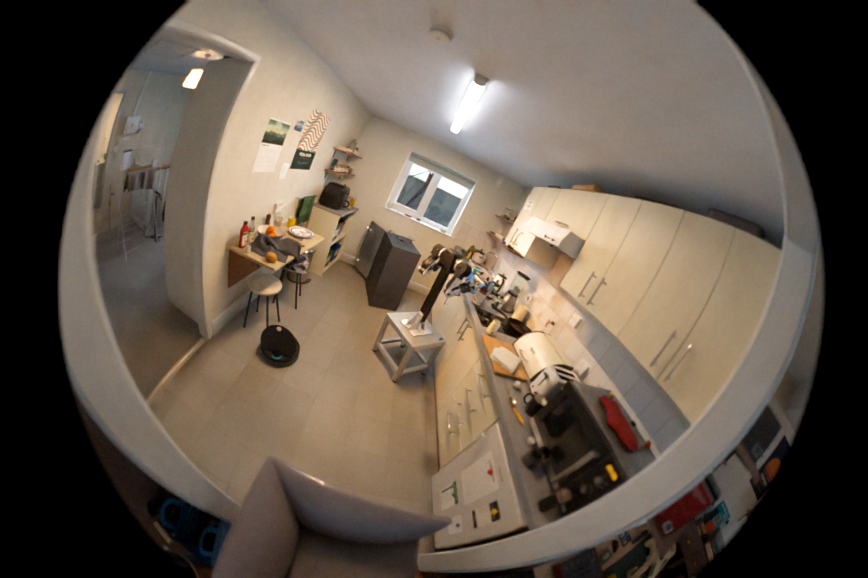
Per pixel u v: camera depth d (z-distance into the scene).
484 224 3.579
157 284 1.138
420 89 1.348
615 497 0.299
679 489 0.167
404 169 3.269
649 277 0.790
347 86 1.669
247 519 0.268
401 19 0.536
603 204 1.218
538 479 0.678
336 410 1.492
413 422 1.727
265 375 1.383
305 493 0.473
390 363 2.059
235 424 0.933
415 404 1.911
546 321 1.873
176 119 1.235
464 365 1.676
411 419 1.746
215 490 0.305
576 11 0.231
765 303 0.208
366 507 0.521
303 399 1.417
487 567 0.418
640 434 0.661
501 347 1.498
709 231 0.498
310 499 0.466
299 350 1.692
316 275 2.922
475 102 1.202
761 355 0.118
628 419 0.745
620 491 0.302
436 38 0.609
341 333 2.252
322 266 2.904
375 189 3.263
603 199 1.227
